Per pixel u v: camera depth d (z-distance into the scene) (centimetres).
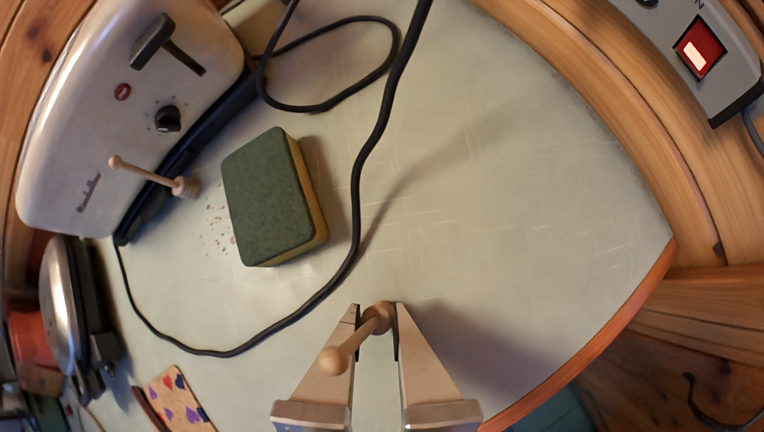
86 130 13.3
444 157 21.0
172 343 23.6
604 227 17.3
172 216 26.5
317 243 20.8
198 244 24.9
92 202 18.3
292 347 21.2
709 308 10.1
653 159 14.6
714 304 9.4
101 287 29.4
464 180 20.4
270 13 28.6
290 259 22.4
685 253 14.1
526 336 17.6
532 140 19.7
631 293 15.8
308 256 22.1
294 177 19.8
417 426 8.9
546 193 18.9
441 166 21.0
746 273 5.7
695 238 12.3
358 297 20.8
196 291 24.2
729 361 6.4
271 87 25.9
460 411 9.3
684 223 13.4
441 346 18.9
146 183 24.5
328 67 24.7
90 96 11.8
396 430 18.3
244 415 21.2
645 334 23.3
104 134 15.1
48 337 19.4
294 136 24.2
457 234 20.0
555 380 16.3
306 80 25.0
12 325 16.7
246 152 21.2
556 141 19.2
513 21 20.2
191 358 23.4
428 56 22.7
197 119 22.7
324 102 23.1
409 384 11.3
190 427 21.9
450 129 21.2
